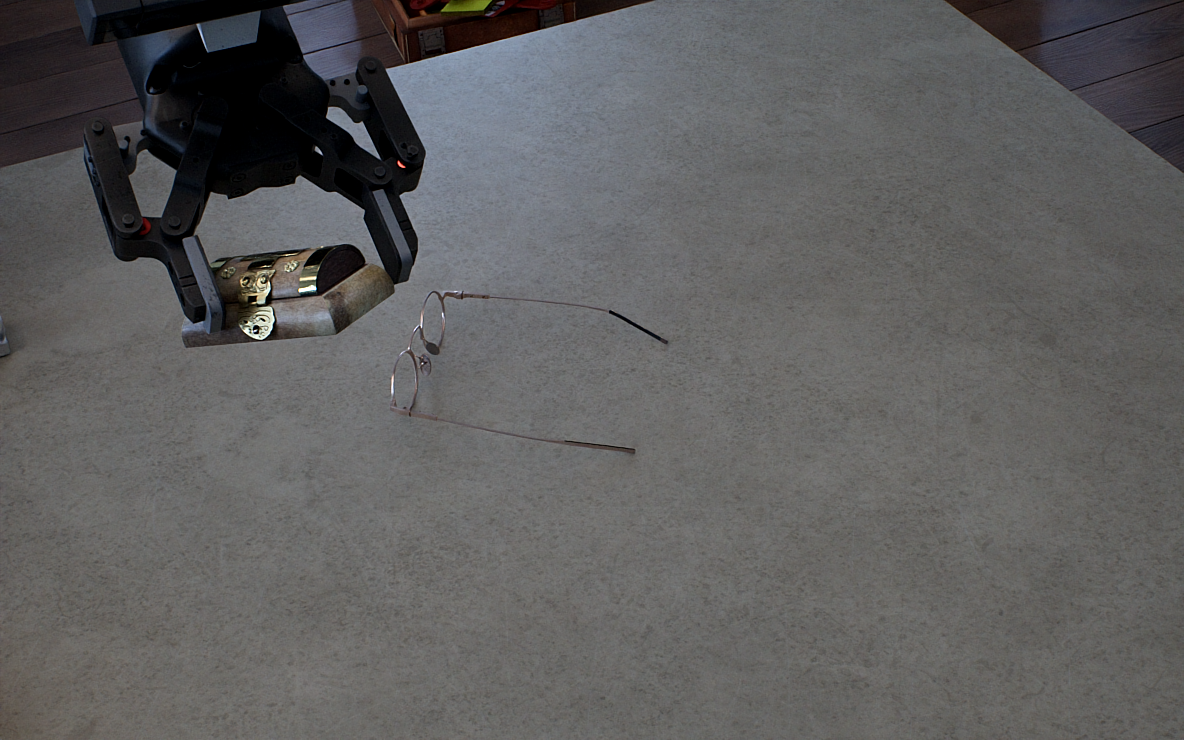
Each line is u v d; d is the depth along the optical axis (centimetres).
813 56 168.0
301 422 132.0
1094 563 118.5
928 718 109.4
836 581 118.2
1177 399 130.3
